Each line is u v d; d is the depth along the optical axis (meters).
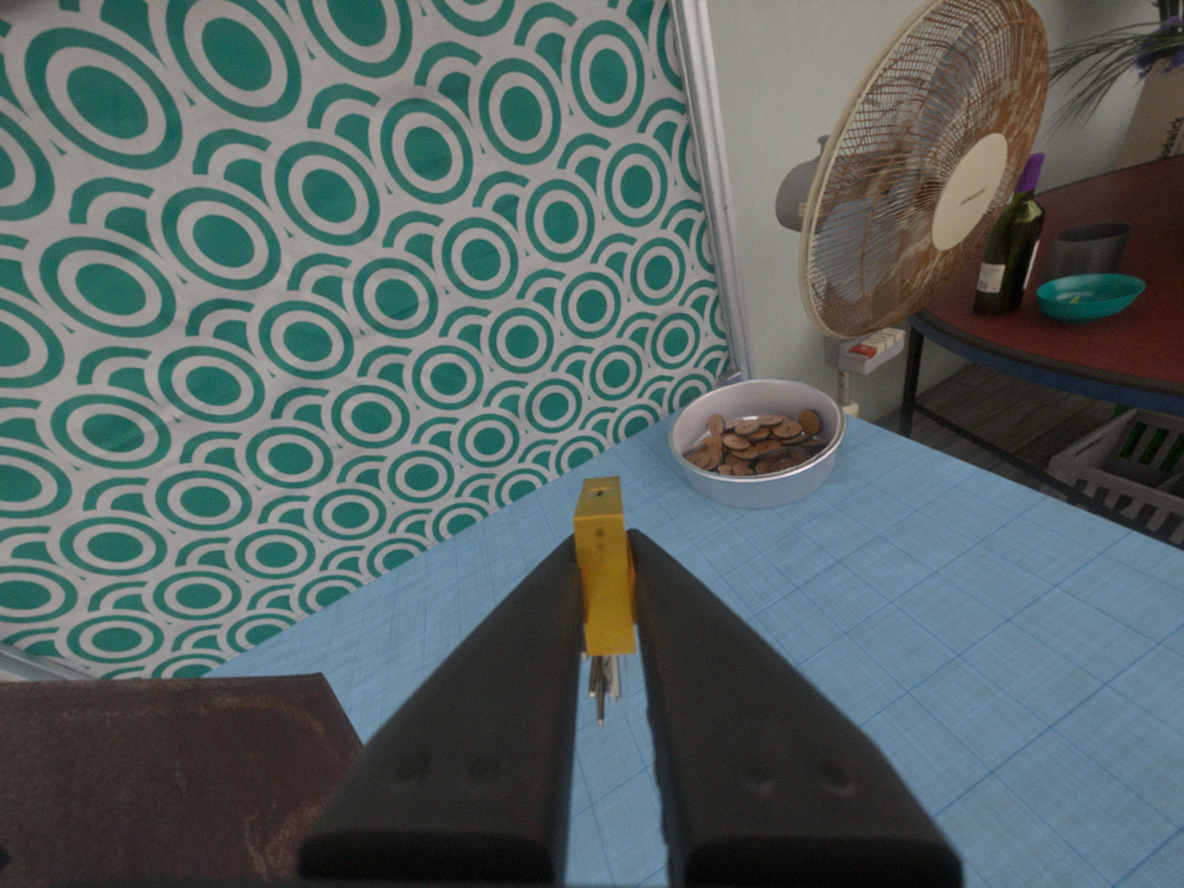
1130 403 0.616
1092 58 1.225
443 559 0.604
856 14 0.926
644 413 0.671
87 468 0.433
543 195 0.472
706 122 0.474
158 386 0.423
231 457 0.478
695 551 0.449
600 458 0.664
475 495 0.624
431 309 0.484
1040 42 0.482
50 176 0.335
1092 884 0.202
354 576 0.611
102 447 0.429
